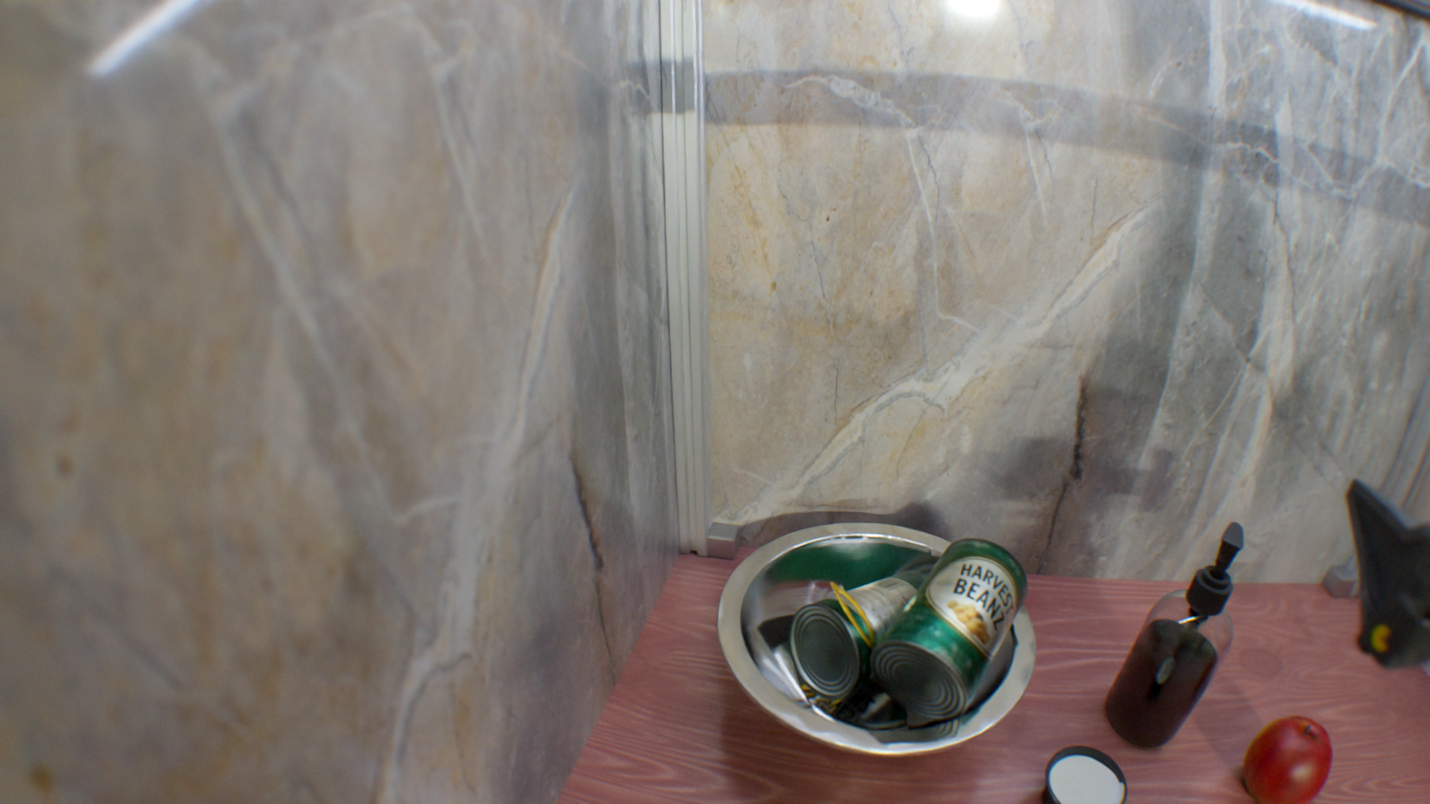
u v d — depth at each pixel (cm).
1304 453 40.9
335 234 15.8
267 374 13.9
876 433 52.6
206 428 12.0
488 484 26.0
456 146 21.0
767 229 47.8
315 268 15.3
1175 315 40.9
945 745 29.2
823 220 46.4
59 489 7.9
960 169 41.8
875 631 37.0
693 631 49.7
